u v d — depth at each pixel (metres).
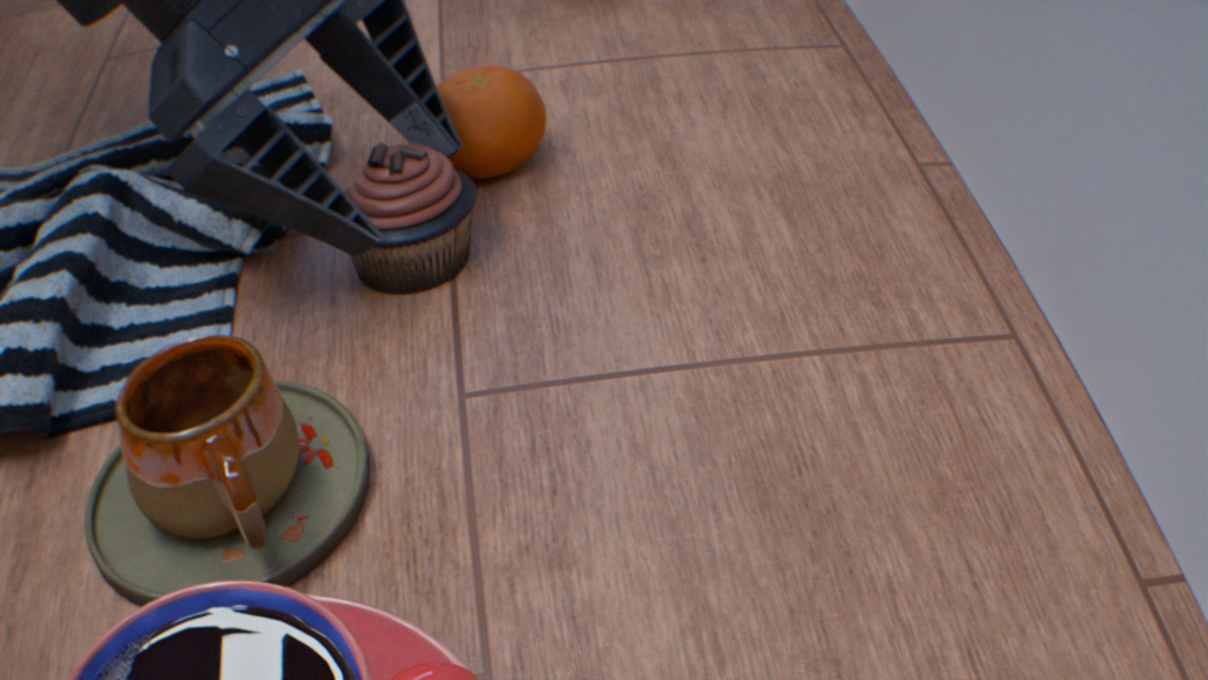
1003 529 0.486
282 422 0.460
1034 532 0.486
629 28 0.726
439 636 0.452
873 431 0.515
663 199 0.609
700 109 0.664
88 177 0.532
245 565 0.463
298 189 0.494
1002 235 0.592
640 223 0.597
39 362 0.491
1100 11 0.440
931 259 0.585
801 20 0.737
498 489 0.493
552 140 0.643
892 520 0.487
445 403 0.521
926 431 0.516
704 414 0.518
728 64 0.697
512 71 0.595
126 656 0.363
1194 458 0.451
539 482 0.495
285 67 0.708
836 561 0.475
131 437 0.427
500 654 0.448
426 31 0.729
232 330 0.551
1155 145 0.428
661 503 0.490
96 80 0.719
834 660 0.449
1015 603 0.465
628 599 0.463
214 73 0.451
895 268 0.580
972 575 0.473
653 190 0.614
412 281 0.557
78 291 0.518
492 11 0.745
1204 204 0.405
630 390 0.526
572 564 0.472
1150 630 0.460
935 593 0.467
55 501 0.490
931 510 0.491
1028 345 0.551
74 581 0.464
